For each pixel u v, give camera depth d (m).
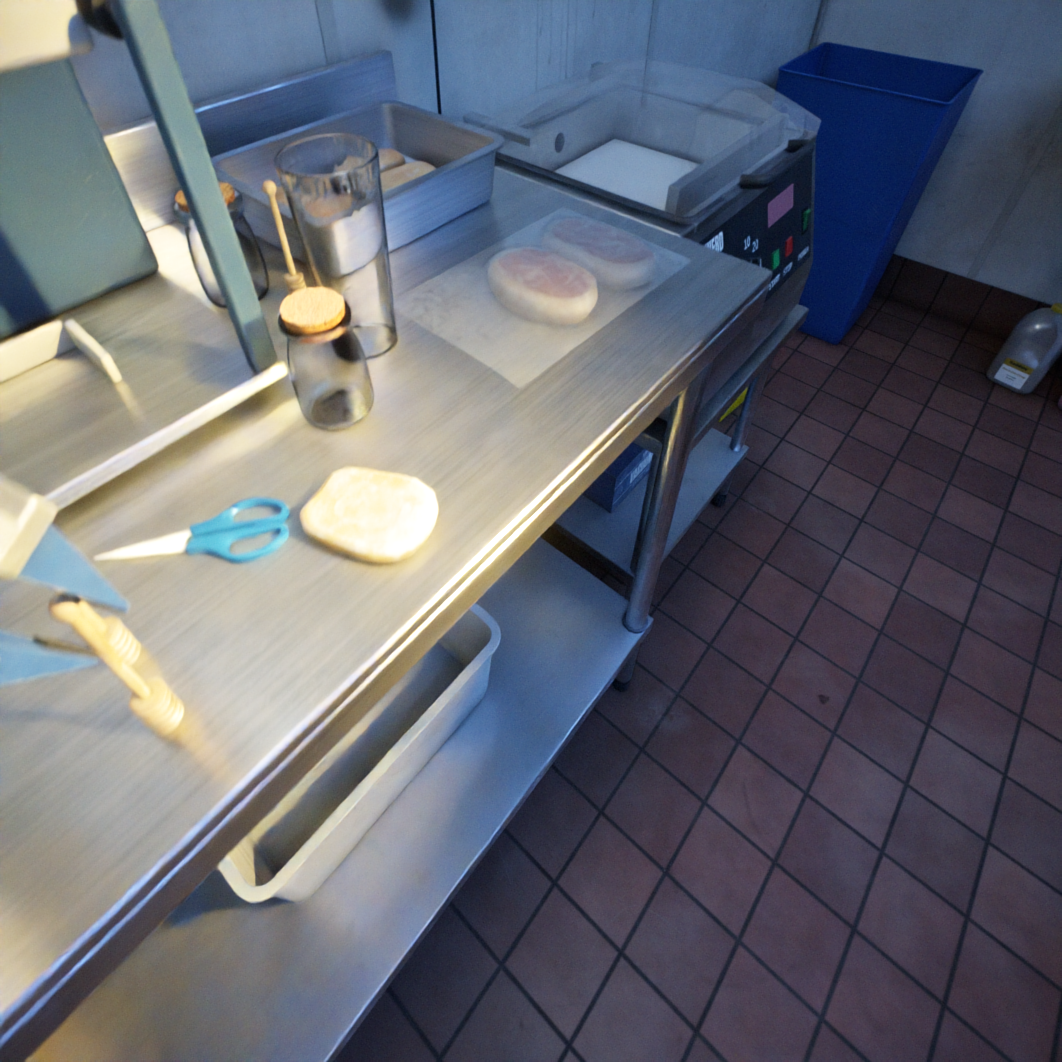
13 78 0.476
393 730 1.034
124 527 0.441
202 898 0.880
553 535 1.634
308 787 0.974
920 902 1.084
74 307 0.581
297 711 0.351
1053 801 1.192
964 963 1.027
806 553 1.589
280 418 0.518
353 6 0.841
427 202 0.708
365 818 0.892
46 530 0.232
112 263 0.586
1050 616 1.461
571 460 0.483
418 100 0.989
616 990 1.006
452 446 0.494
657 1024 0.978
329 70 0.831
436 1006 0.994
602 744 1.270
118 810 0.316
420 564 0.418
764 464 1.803
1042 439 1.864
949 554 1.584
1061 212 1.926
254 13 0.751
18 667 0.243
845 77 2.037
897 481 1.754
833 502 1.704
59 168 0.522
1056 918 1.067
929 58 1.947
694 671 1.376
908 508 1.687
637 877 1.112
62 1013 0.291
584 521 1.400
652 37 1.401
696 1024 0.978
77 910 0.288
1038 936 1.050
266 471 0.477
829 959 1.032
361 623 0.388
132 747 0.338
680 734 1.283
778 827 1.165
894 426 1.908
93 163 0.539
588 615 1.184
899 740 1.271
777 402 1.988
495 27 1.045
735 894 1.094
